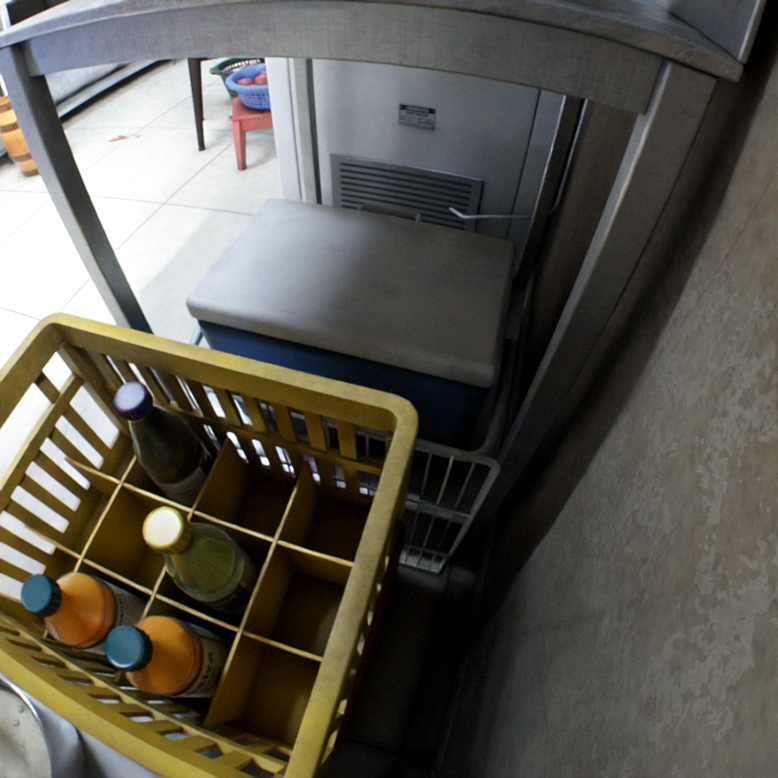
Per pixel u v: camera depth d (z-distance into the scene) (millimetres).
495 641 487
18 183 1629
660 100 197
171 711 341
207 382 405
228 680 353
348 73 839
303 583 506
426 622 729
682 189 269
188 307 585
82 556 395
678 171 223
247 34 238
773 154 159
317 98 900
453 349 538
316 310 569
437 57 227
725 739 104
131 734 209
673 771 120
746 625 121
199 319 618
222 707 347
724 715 111
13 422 917
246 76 1483
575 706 228
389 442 380
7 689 398
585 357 360
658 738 140
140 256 1281
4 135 1451
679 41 169
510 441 492
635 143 229
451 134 893
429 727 624
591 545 300
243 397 421
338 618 264
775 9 141
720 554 152
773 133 158
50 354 416
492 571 652
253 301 576
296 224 679
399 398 363
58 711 207
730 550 147
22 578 413
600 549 282
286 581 486
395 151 960
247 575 403
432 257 639
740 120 191
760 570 125
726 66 167
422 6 197
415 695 655
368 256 635
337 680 241
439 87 818
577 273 588
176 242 1321
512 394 994
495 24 203
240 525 544
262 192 1492
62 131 343
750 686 106
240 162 1557
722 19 175
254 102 1414
